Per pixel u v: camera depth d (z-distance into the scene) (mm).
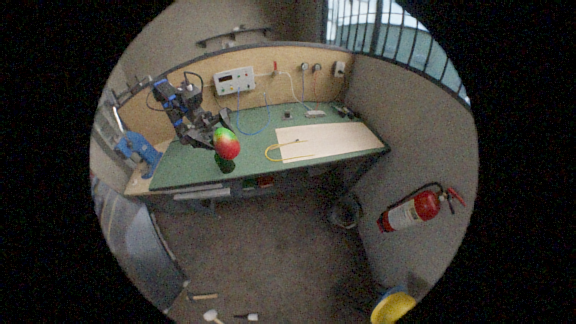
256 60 593
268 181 1196
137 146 473
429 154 326
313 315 490
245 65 603
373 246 737
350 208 1033
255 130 653
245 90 745
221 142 230
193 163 509
